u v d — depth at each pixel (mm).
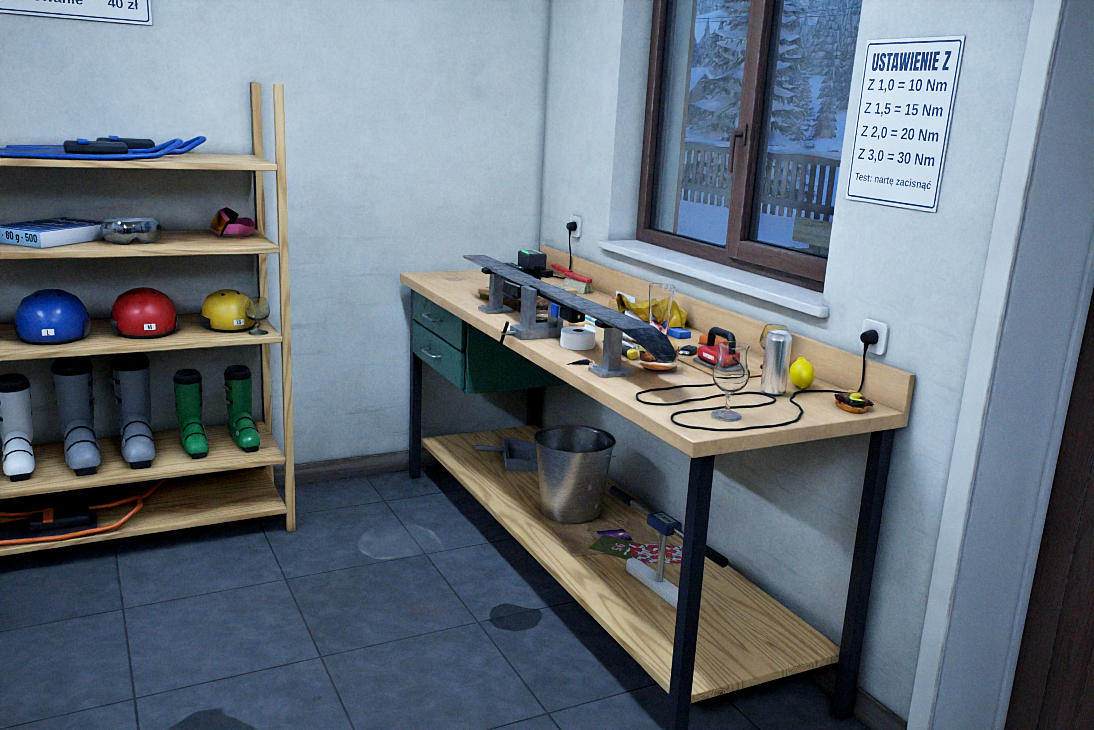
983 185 2176
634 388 2495
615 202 3666
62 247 3067
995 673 2491
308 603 3102
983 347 2192
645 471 3580
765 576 2989
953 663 2398
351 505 3839
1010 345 2176
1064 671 2385
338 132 3718
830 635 2746
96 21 3266
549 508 3356
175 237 3374
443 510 3834
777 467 2894
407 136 3844
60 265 3410
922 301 2354
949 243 2270
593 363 2712
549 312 3021
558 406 4192
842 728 2615
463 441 4079
